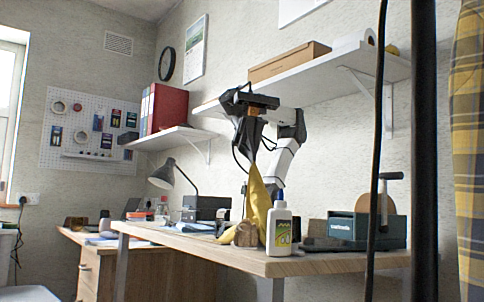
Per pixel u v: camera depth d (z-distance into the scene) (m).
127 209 2.591
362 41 0.982
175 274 1.791
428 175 0.235
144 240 1.998
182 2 2.893
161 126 2.345
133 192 3.113
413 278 0.234
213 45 2.363
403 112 1.183
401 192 1.158
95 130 2.894
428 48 0.245
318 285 1.400
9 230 2.064
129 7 3.075
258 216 0.903
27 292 1.858
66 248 2.805
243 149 1.023
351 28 1.406
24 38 2.873
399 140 1.183
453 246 1.011
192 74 2.536
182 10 2.875
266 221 0.889
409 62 1.097
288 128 1.310
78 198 2.875
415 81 0.247
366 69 1.119
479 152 0.405
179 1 2.905
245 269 0.740
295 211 1.549
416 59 0.248
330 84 1.268
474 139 0.412
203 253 0.892
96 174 2.960
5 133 2.902
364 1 1.367
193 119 2.497
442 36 1.102
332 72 1.156
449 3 1.094
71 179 2.857
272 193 1.155
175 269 1.793
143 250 1.703
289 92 1.378
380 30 0.294
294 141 1.273
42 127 2.751
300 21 1.662
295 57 1.226
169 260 1.779
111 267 1.630
